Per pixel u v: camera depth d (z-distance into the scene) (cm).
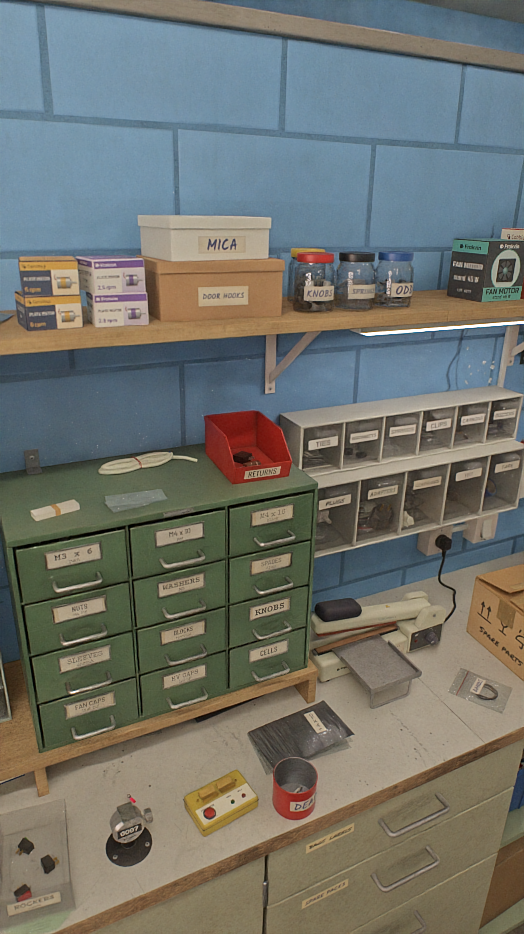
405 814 114.8
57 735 102.4
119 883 91.4
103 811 102.4
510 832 144.6
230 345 120.6
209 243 92.5
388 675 125.4
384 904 123.3
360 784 108.2
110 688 103.7
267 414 129.6
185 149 104.6
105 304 87.2
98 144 98.6
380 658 130.1
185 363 118.0
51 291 84.1
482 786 123.7
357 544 135.6
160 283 90.7
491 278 118.6
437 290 135.7
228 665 115.0
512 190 137.2
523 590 138.2
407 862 121.4
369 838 112.4
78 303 86.2
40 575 91.2
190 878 93.2
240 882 100.4
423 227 130.4
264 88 106.7
